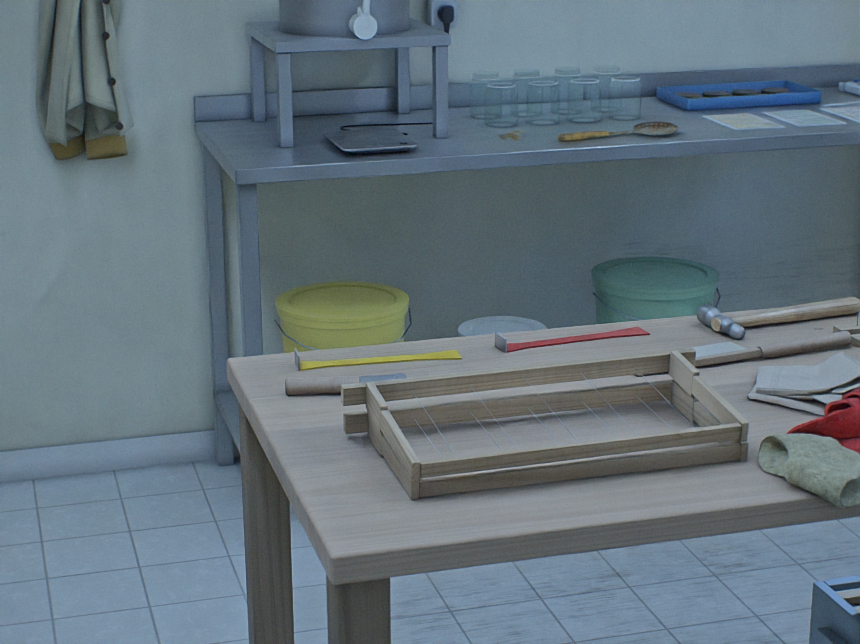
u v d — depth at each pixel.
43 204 3.980
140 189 4.034
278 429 2.110
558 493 1.905
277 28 3.841
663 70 4.319
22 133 3.919
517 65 4.206
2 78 3.871
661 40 4.294
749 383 2.267
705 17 4.309
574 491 1.910
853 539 3.778
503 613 3.441
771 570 3.627
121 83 3.799
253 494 2.365
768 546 3.746
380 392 2.058
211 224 4.043
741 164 4.458
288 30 3.756
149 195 4.044
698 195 4.449
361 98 4.105
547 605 3.474
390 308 3.858
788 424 2.114
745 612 3.438
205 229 4.077
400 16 3.757
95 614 3.450
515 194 4.304
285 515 2.388
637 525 1.838
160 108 3.991
